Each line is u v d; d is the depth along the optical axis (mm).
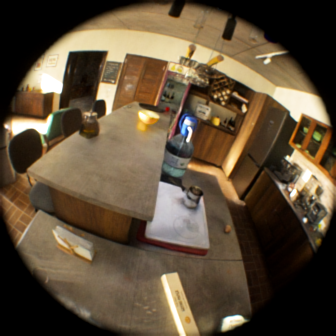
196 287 509
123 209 475
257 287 1280
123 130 997
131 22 1865
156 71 3042
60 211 559
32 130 726
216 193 1166
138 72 3057
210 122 3315
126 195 524
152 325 324
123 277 475
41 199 754
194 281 535
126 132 982
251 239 2041
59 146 623
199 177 1290
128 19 1703
